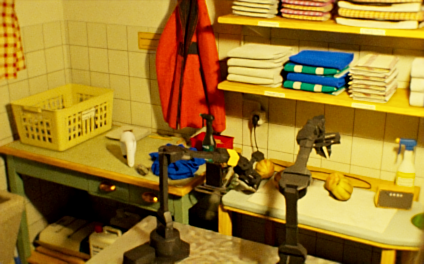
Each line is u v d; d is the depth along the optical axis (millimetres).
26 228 3283
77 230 3402
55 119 2937
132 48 3239
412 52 2499
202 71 3022
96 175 2837
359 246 2897
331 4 2475
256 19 2470
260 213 2390
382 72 2304
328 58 2448
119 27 3241
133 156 2790
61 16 3410
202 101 2978
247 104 2978
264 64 2539
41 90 3357
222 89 2911
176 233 2290
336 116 2757
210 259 2255
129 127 3327
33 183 3416
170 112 3037
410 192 2328
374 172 2744
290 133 2904
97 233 3156
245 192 2531
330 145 2196
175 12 2916
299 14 2453
